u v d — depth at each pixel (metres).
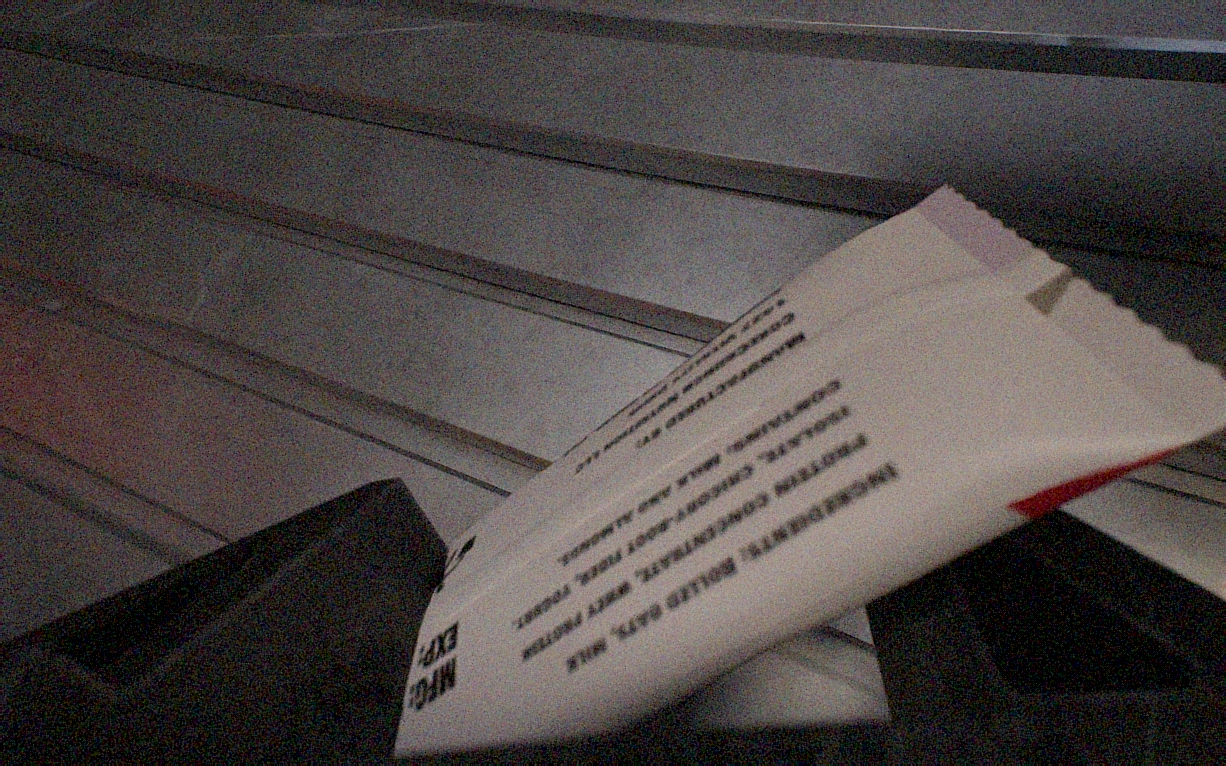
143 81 0.252
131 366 0.198
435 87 0.211
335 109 0.232
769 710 0.122
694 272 0.161
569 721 0.067
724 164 0.173
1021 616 0.065
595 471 0.082
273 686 0.063
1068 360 0.054
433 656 0.083
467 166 0.195
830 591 0.056
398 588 0.085
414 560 0.090
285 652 0.065
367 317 0.183
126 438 0.188
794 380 0.067
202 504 0.173
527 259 0.176
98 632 0.063
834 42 0.182
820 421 0.061
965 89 0.161
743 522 0.061
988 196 0.150
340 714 0.071
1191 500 0.118
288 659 0.065
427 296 0.180
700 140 0.176
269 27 0.246
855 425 0.058
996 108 0.157
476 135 0.209
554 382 0.160
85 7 0.282
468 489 0.155
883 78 0.168
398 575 0.086
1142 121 0.146
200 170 0.225
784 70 0.177
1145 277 0.134
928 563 0.055
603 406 0.154
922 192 0.155
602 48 0.199
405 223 0.193
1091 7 0.160
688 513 0.066
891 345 0.062
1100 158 0.146
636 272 0.166
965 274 0.067
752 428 0.067
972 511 0.052
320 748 0.068
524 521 0.088
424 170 0.199
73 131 0.251
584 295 0.170
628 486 0.075
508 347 0.167
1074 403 0.051
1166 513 0.118
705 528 0.064
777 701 0.122
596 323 0.177
